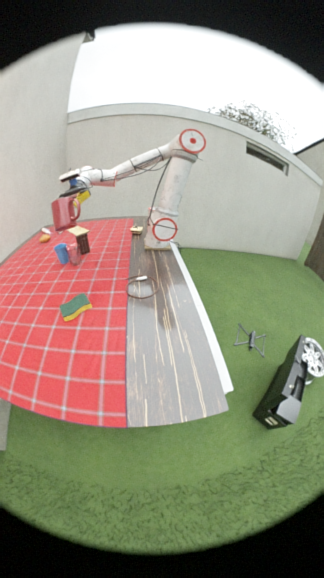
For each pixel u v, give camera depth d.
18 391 0.241
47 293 0.544
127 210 2.246
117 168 0.569
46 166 1.118
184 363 0.370
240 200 2.156
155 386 0.321
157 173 1.879
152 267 0.713
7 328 0.385
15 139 0.479
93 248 0.855
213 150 1.597
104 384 0.314
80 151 1.485
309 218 2.205
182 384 0.325
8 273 0.649
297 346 0.735
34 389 0.262
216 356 0.386
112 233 1.049
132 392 0.306
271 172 1.699
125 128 1.340
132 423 0.247
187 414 0.265
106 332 0.433
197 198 2.166
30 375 0.288
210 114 1.134
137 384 0.323
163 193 0.581
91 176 0.496
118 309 0.506
